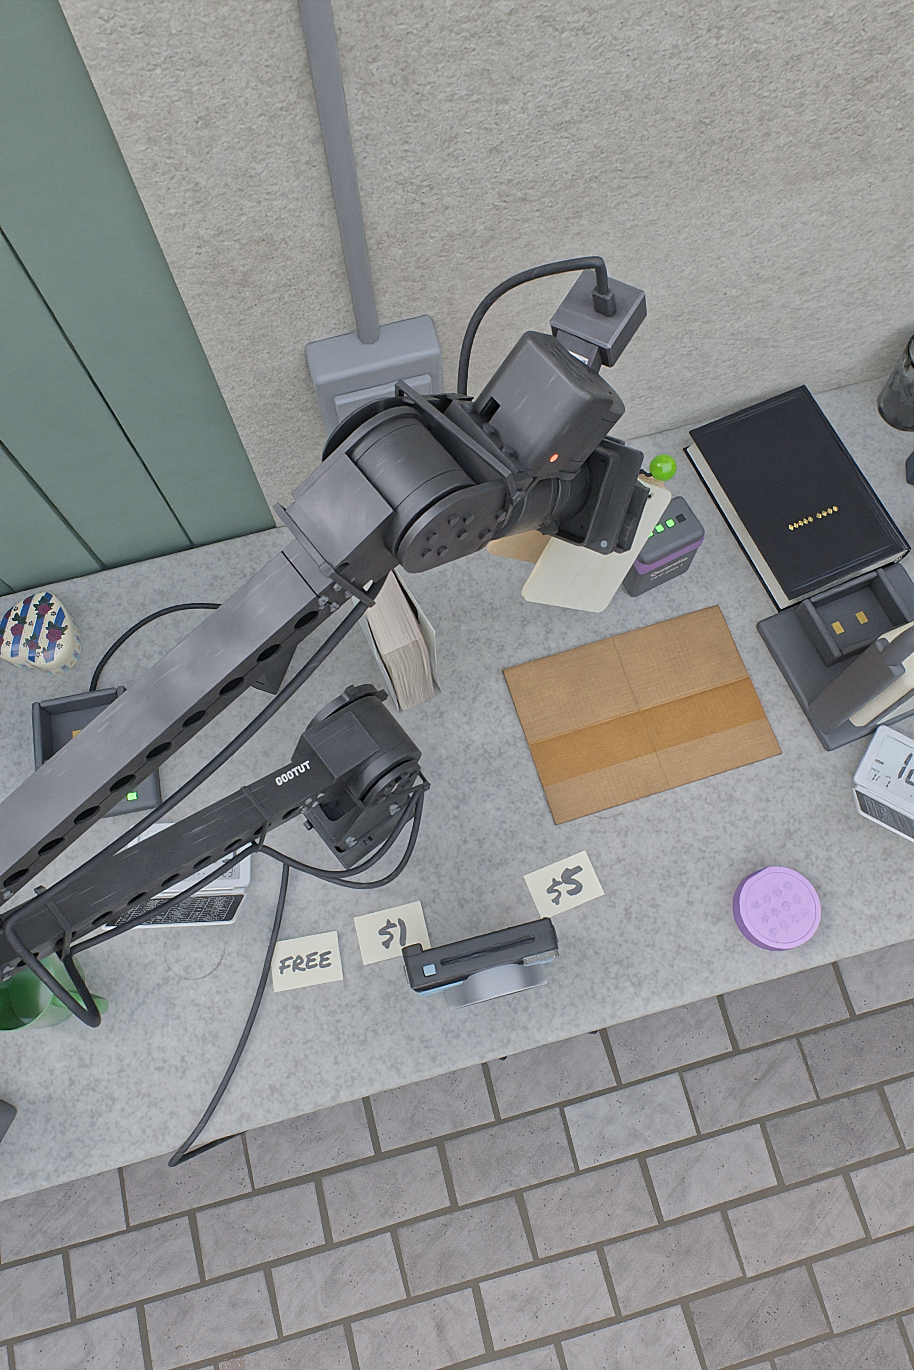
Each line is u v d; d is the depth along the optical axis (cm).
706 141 74.1
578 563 74.6
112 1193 161.2
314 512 51.0
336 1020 93.0
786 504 104.7
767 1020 167.3
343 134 63.3
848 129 76.8
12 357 77.3
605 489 63.4
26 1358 154.1
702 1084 164.4
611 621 105.0
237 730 102.1
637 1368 152.0
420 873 97.1
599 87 67.1
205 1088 91.3
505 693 102.8
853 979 169.1
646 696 101.8
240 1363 153.3
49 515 97.5
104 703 100.9
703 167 76.5
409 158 68.4
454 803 99.2
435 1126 163.5
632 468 63.7
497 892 96.4
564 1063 166.0
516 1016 92.7
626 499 64.4
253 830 77.0
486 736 101.3
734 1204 158.9
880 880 95.9
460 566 107.4
